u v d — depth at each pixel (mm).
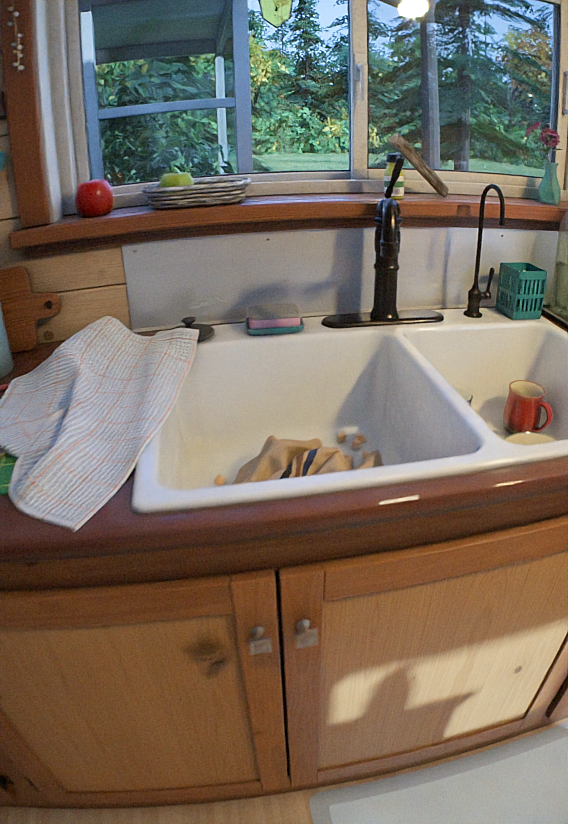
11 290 978
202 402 1032
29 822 957
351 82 1010
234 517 583
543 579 794
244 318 1120
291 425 1080
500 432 1079
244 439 1065
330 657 784
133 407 795
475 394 1129
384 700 884
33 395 839
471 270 1150
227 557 663
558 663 947
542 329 1074
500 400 1143
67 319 1054
